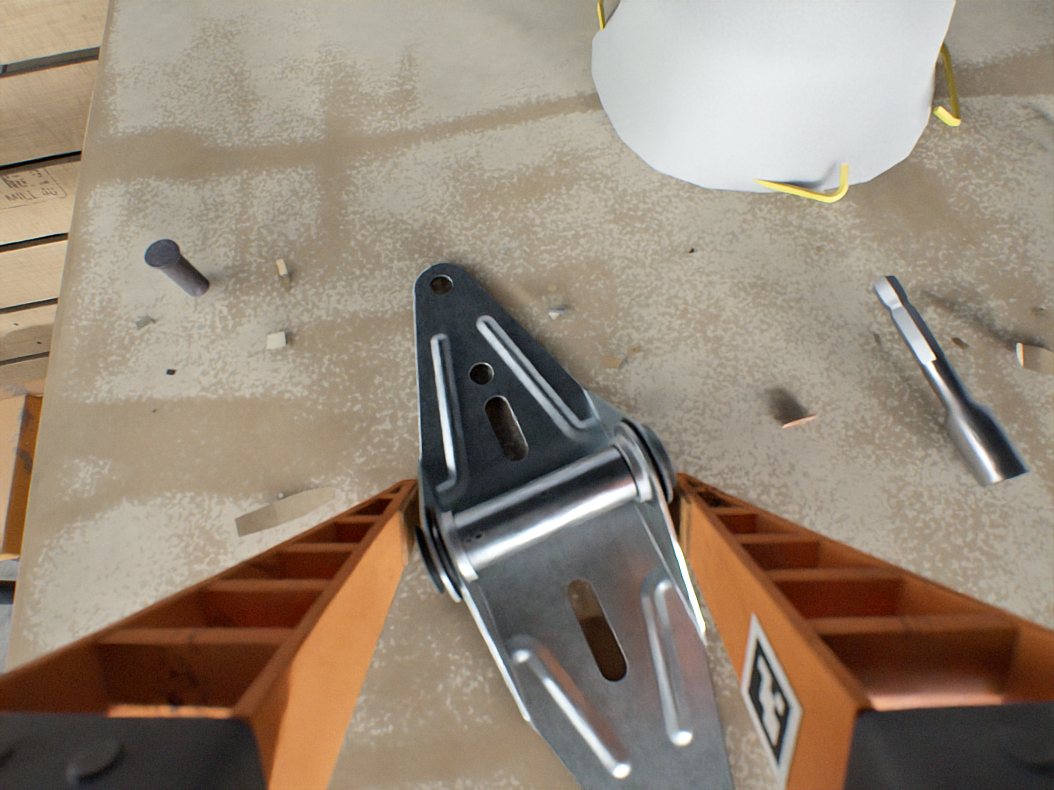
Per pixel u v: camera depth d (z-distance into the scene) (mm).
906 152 191
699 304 173
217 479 158
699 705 131
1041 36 212
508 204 191
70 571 150
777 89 165
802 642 70
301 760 71
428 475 154
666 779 126
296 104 213
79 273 187
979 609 76
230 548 151
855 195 187
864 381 162
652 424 159
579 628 138
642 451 123
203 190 198
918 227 181
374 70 218
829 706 63
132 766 54
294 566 103
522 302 176
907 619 74
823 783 65
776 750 78
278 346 173
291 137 207
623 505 149
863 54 160
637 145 196
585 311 174
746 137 178
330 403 166
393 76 217
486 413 163
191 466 160
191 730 58
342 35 227
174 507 156
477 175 196
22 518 721
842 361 164
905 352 165
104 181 202
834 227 182
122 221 195
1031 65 207
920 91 180
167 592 147
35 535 154
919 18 162
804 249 180
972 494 148
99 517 155
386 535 113
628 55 193
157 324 178
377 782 129
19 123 605
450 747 132
